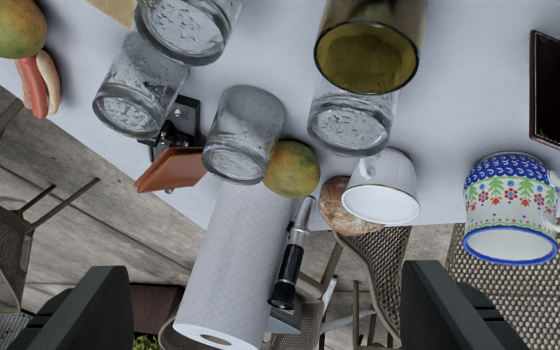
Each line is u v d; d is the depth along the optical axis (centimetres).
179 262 381.8
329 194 66.2
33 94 63.1
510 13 39.5
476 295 10.0
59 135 248.7
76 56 59.9
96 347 9.3
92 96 66.8
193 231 315.6
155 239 349.4
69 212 348.4
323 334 379.1
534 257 52.9
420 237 240.2
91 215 341.4
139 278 459.0
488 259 55.1
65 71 63.3
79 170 280.0
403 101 51.5
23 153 280.3
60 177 296.6
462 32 42.3
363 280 310.5
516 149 53.3
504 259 54.8
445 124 52.9
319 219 80.7
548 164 54.0
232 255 67.5
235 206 71.6
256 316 65.8
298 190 60.2
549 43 39.9
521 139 51.8
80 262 466.2
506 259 54.8
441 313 8.7
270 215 71.3
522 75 44.5
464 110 50.3
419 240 243.2
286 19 46.2
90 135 76.6
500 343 7.8
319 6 43.9
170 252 366.1
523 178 50.2
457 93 48.5
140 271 436.2
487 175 52.1
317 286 212.0
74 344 8.3
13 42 50.6
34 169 296.6
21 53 52.4
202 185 81.3
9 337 850.2
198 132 67.1
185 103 60.7
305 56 49.7
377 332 403.5
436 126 53.5
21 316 868.0
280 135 62.9
